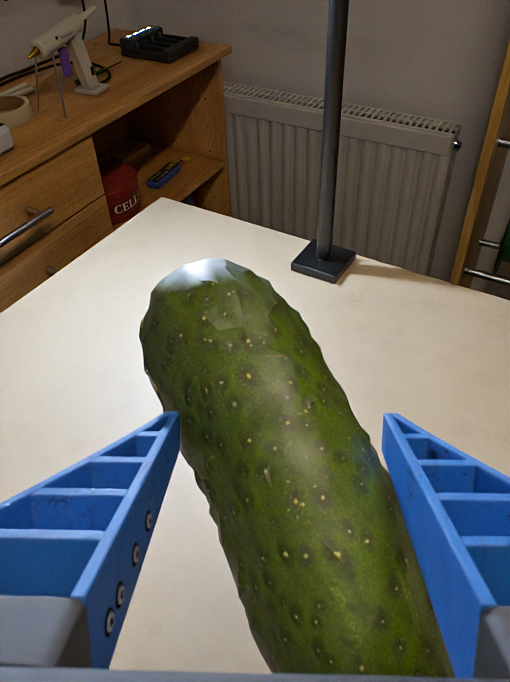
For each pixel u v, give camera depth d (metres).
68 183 1.010
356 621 0.125
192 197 1.600
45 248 1.011
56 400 0.570
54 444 0.531
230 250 0.747
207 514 0.475
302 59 1.338
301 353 0.156
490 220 1.350
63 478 0.122
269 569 0.137
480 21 1.119
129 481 0.130
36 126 1.003
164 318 0.164
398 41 1.213
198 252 0.746
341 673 0.124
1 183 0.881
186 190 1.365
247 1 1.320
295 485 0.137
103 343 0.627
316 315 0.650
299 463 0.139
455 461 0.127
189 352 0.156
